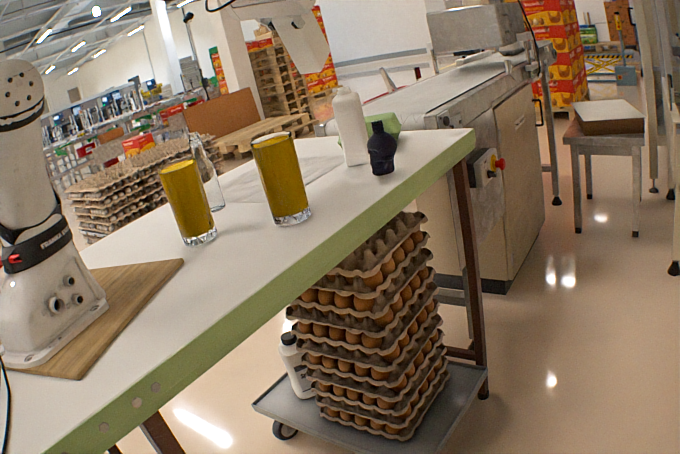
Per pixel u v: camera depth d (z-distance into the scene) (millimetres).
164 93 16655
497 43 1749
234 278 644
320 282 1043
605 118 1900
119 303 628
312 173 1050
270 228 793
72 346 535
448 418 1180
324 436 1217
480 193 1495
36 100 484
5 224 527
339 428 1243
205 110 5994
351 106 975
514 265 1846
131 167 2576
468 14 1761
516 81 1822
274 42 14573
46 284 547
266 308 609
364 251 979
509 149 1724
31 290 530
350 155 1018
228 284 631
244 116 6506
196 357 521
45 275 551
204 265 711
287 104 6861
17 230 530
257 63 6784
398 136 1203
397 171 925
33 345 514
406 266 1110
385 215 821
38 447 364
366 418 1195
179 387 504
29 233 544
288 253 682
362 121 1013
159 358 492
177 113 10078
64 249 592
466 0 1755
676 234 1578
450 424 1158
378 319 1018
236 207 952
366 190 861
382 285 978
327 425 1264
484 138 1509
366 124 1105
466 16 1770
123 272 739
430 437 1133
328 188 924
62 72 28971
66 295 577
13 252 533
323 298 1051
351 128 994
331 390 1221
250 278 633
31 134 510
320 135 1489
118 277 723
